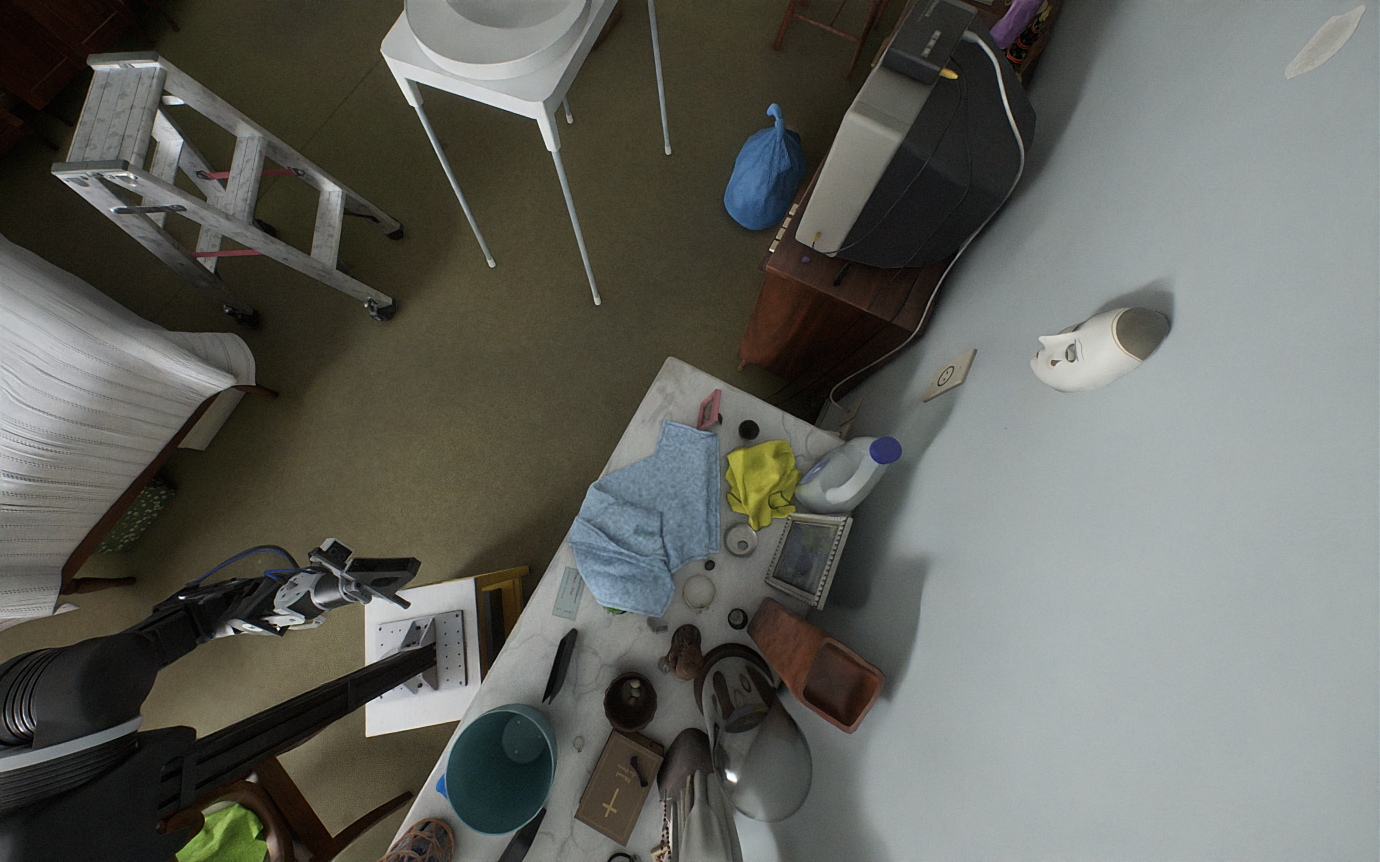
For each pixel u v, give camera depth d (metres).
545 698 0.735
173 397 1.421
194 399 1.476
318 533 1.664
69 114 2.119
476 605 1.160
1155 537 0.325
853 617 0.701
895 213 0.876
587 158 2.057
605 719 0.797
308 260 1.520
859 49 2.026
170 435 1.465
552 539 1.658
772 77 2.166
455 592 1.167
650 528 0.837
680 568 0.857
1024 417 0.538
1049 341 0.472
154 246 1.401
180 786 0.538
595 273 1.917
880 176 0.811
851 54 2.199
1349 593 0.223
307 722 0.725
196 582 0.686
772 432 0.919
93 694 0.459
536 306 1.881
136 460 1.414
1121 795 0.270
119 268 1.926
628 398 1.786
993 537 0.487
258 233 1.388
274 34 2.234
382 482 1.709
